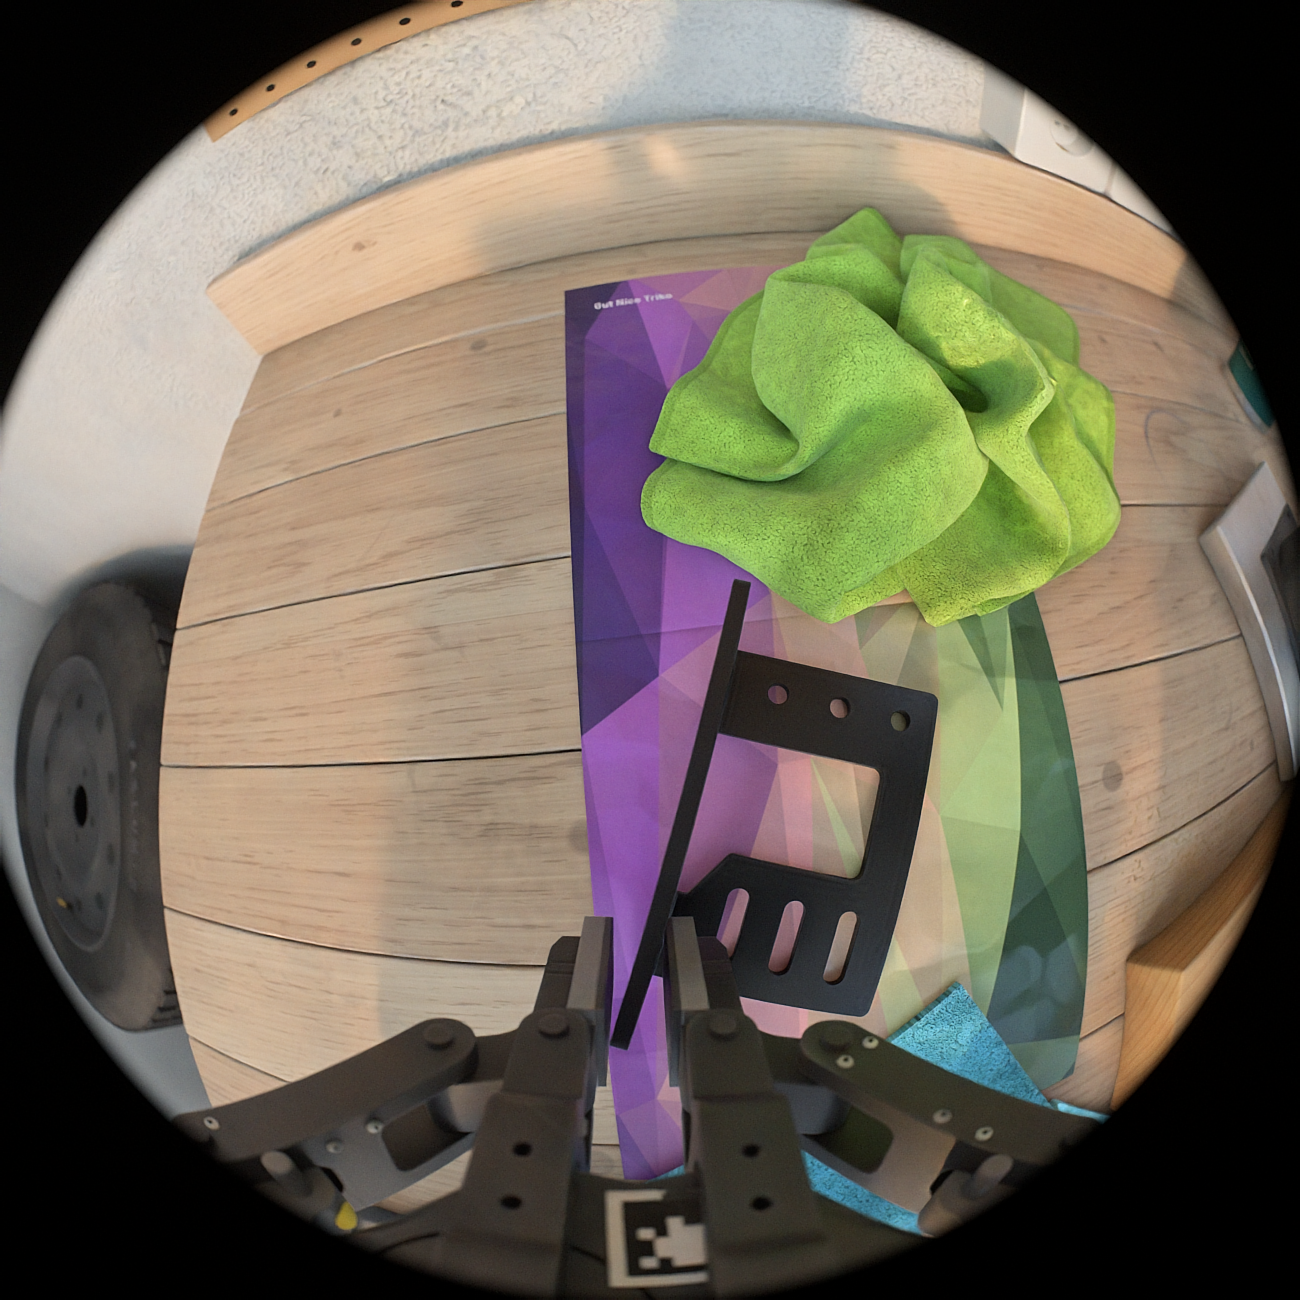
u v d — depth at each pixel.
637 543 0.186
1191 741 0.134
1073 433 0.153
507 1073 0.061
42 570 0.470
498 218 0.220
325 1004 0.147
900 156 0.180
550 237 0.236
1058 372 0.171
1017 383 0.138
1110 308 0.206
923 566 0.156
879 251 0.219
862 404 0.151
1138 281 0.206
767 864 0.144
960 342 0.145
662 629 0.175
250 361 0.312
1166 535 0.160
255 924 0.159
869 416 0.156
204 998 0.149
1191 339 0.195
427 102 0.168
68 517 0.396
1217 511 0.158
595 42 0.148
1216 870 0.112
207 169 0.148
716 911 0.142
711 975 0.096
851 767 0.154
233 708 0.189
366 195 0.217
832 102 0.181
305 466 0.225
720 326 0.217
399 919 0.155
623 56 0.159
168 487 0.419
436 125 0.185
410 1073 0.058
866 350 0.139
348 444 0.225
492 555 0.193
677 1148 0.120
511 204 0.213
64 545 0.441
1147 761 0.136
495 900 0.155
